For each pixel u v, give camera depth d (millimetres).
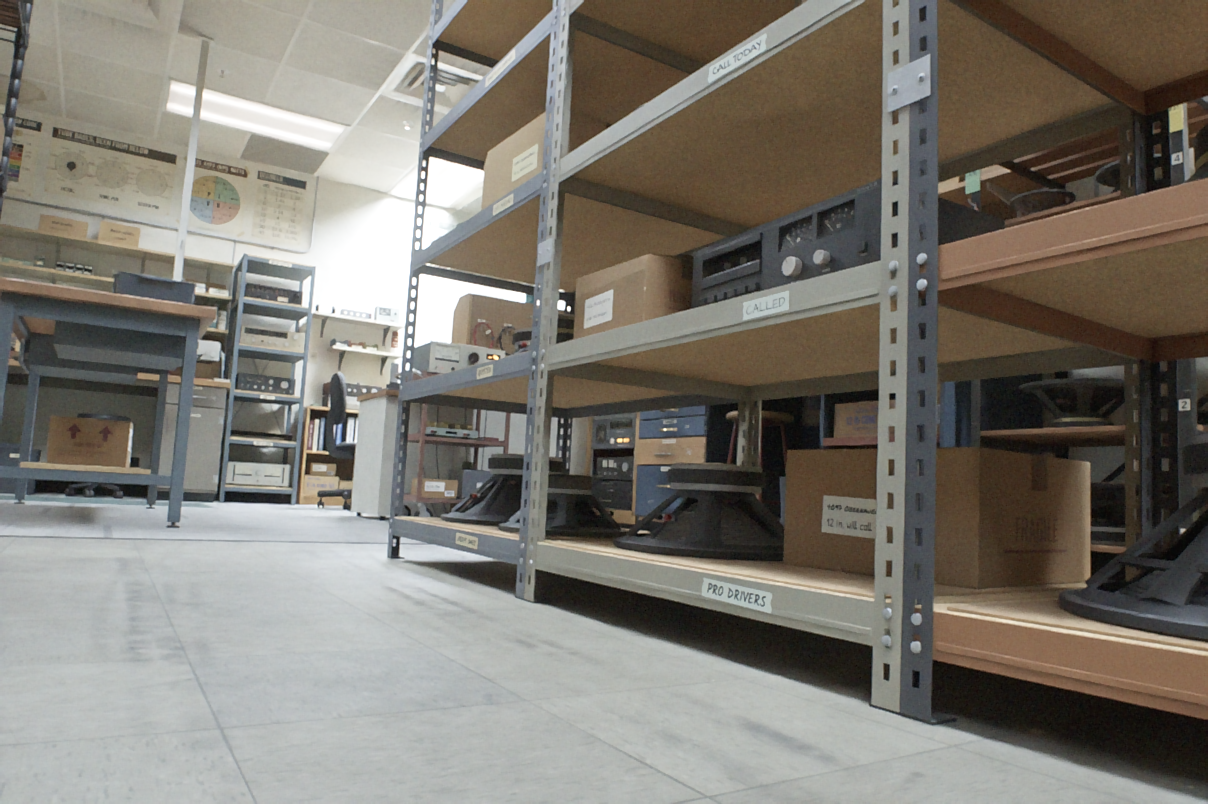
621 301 1511
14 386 5653
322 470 6524
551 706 856
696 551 1397
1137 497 1237
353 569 2048
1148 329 1175
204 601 1406
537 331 1722
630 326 1424
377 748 688
